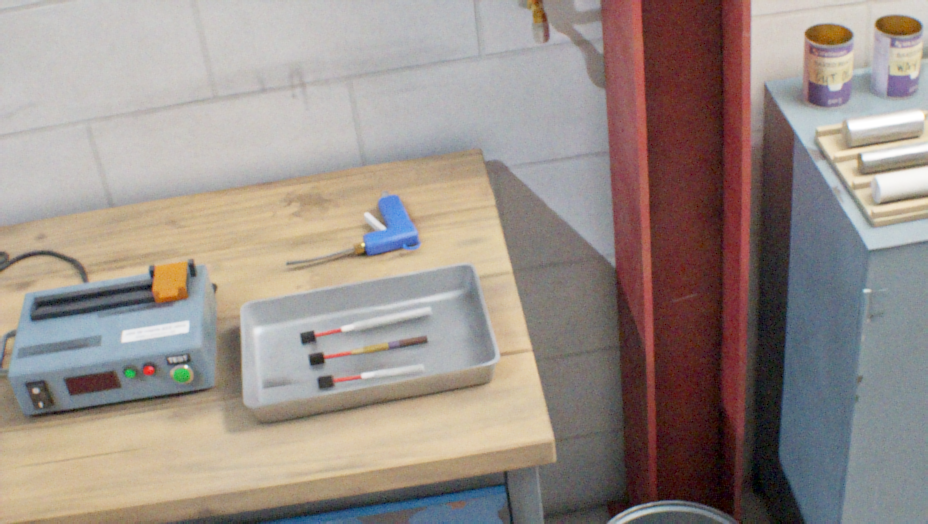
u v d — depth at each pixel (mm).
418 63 1968
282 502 1525
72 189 2018
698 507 2205
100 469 1552
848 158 1810
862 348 1772
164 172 2022
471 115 2031
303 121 2001
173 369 1606
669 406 2267
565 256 2207
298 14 1899
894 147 1775
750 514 2510
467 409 1573
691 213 2037
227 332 1740
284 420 1591
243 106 1974
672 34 1854
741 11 1731
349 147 2037
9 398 1675
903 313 1745
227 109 1973
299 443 1556
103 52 1893
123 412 1633
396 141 2041
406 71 1974
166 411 1625
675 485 2384
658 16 1835
